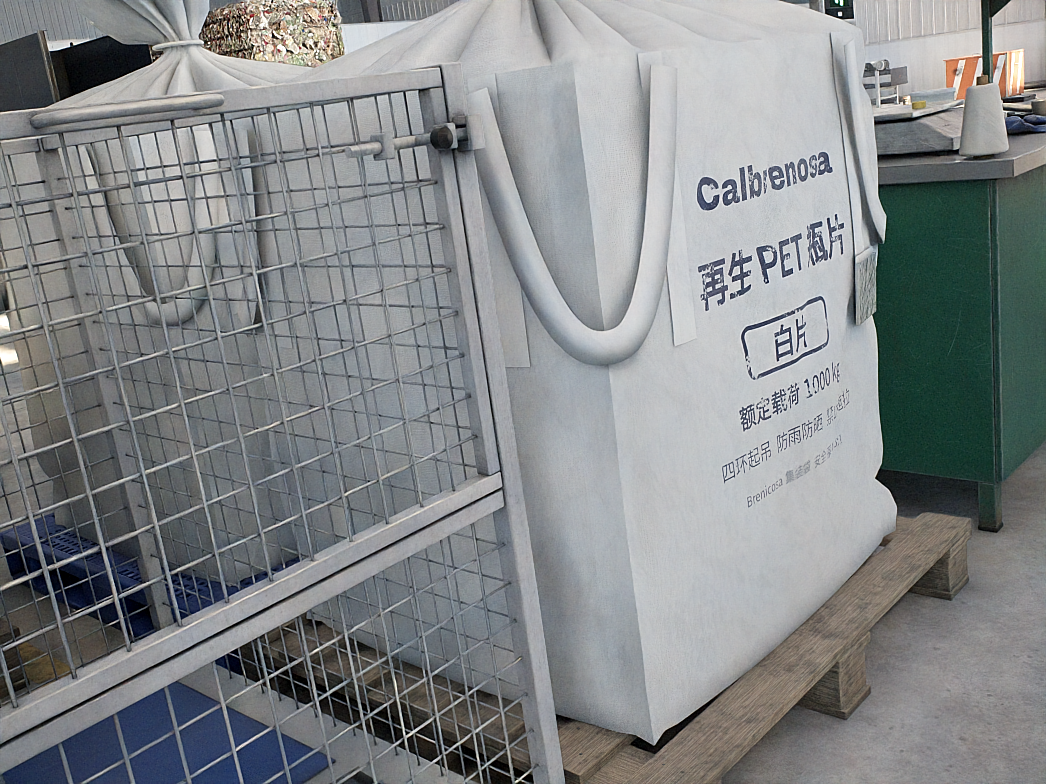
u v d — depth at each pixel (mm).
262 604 1012
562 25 1493
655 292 1487
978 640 2039
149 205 2191
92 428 2553
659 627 1626
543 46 1528
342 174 1685
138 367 2342
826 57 1828
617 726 1666
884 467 2609
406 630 1935
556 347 1519
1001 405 2378
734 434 1679
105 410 1900
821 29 1866
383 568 1126
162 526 2478
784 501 1794
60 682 884
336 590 1081
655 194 1470
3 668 844
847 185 1896
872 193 1967
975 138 2245
